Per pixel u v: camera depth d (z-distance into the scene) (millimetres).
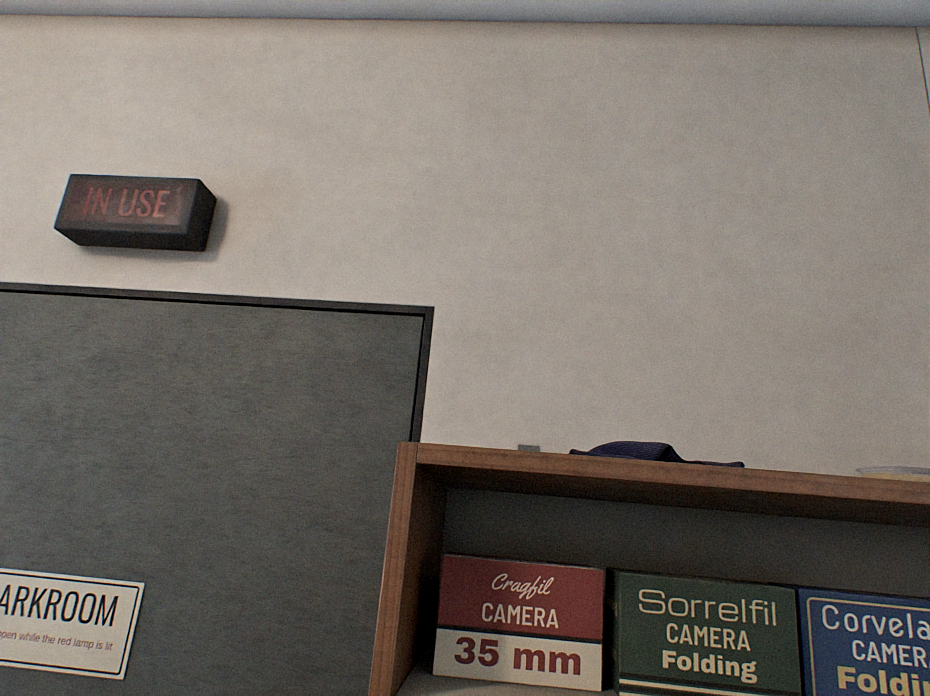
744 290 855
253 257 925
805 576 719
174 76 1039
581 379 833
